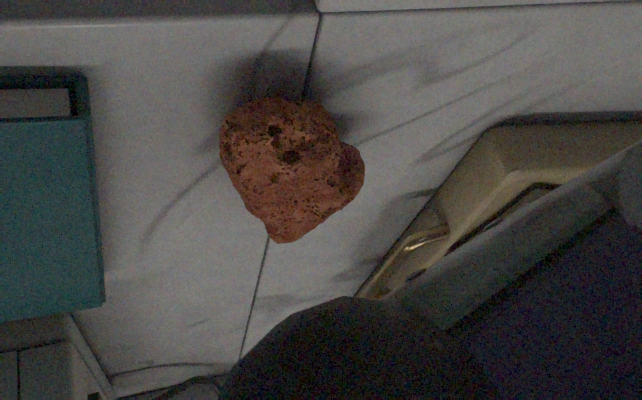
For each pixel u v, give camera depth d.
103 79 0.206
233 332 0.459
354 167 0.252
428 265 0.364
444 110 0.280
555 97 0.298
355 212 0.344
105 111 0.219
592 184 0.055
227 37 0.205
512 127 0.304
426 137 0.296
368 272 0.433
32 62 0.192
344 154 0.252
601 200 0.052
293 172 0.218
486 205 0.310
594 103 0.314
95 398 0.343
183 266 0.341
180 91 0.220
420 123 0.284
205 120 0.238
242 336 0.473
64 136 0.196
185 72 0.213
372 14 0.215
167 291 0.363
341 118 0.262
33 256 0.252
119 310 0.367
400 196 0.343
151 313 0.385
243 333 0.468
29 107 0.193
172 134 0.240
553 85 0.288
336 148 0.228
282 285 0.407
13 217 0.226
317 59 0.226
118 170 0.250
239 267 0.364
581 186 0.057
